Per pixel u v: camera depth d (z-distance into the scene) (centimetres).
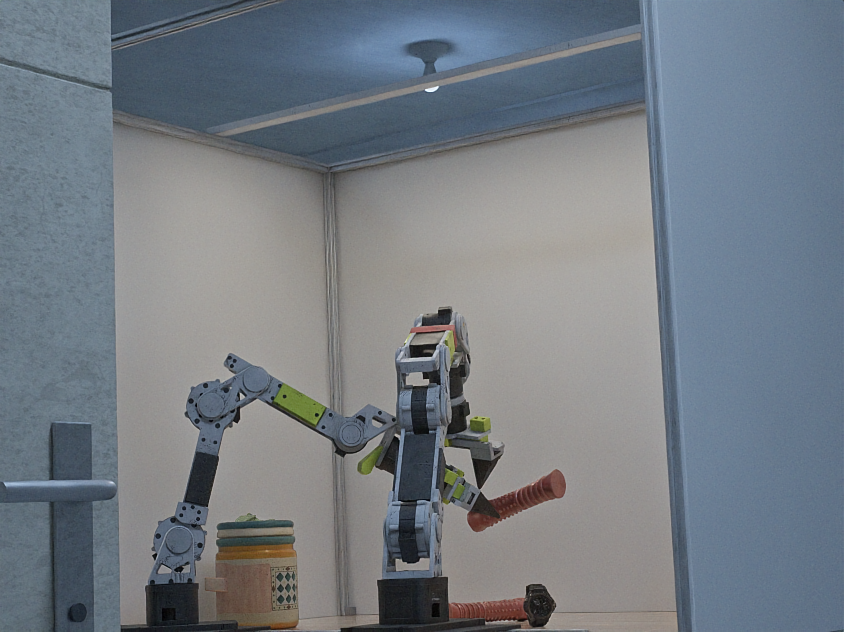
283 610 313.2
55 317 139.5
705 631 206.0
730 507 215.9
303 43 564.2
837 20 269.9
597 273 333.4
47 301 139.0
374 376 364.3
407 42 568.0
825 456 244.6
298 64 588.5
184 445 328.9
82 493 131.5
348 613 360.5
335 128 681.3
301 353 362.3
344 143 707.5
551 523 334.7
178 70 589.8
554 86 631.4
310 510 358.7
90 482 132.5
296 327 361.9
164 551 267.8
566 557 331.9
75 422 139.4
